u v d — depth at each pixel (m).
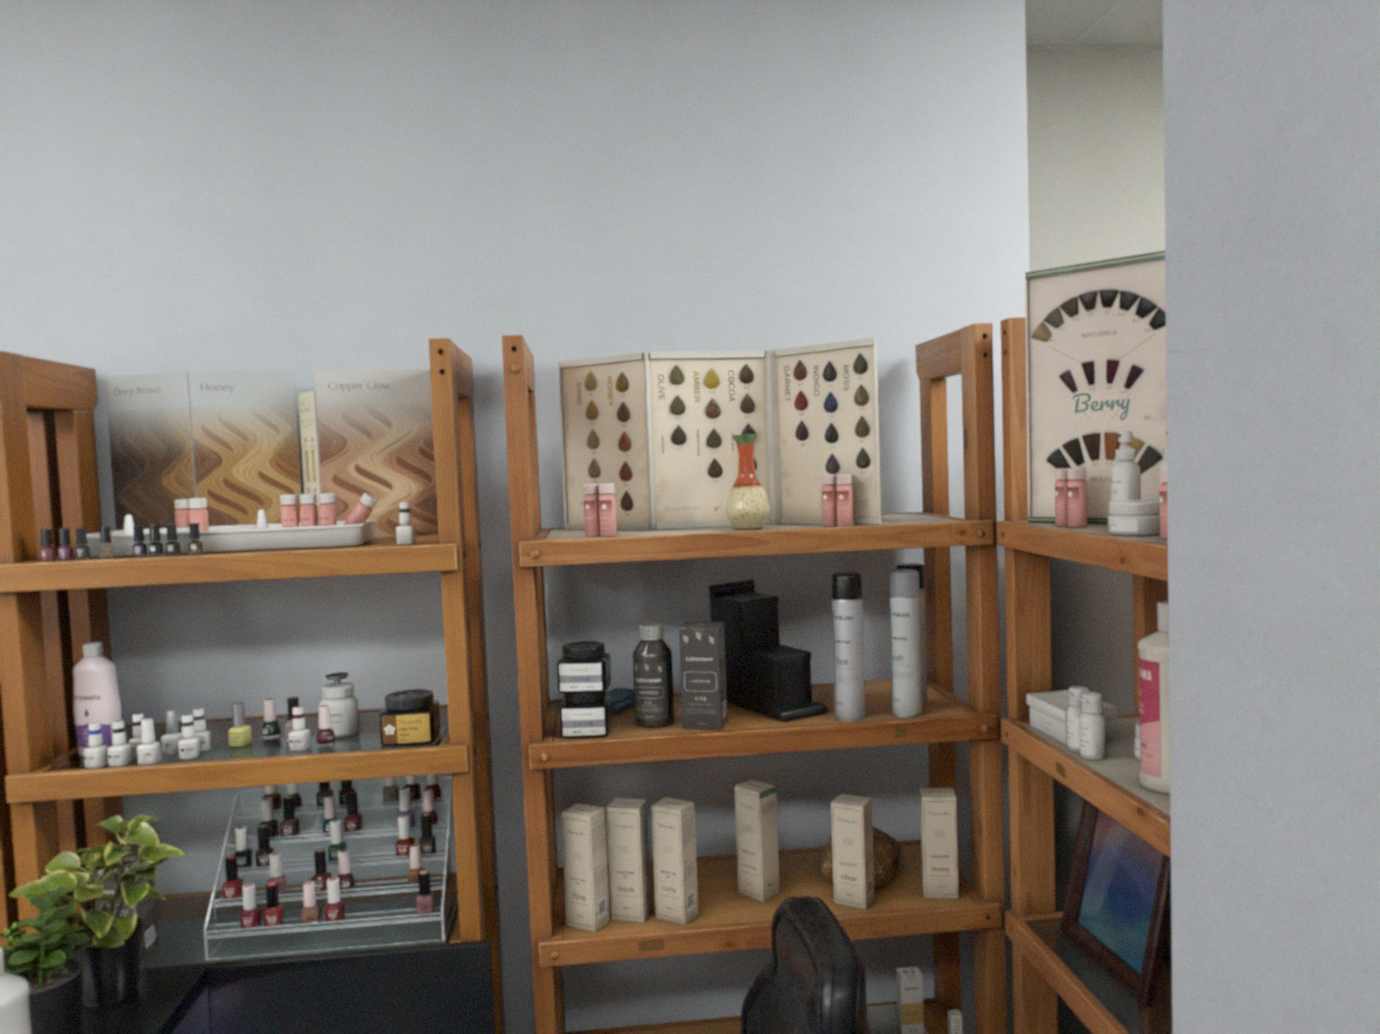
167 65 1.967
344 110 2.005
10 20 1.934
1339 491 0.742
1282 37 0.780
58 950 1.367
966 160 2.137
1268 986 0.847
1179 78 0.916
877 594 2.170
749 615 1.913
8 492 1.655
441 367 1.712
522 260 2.056
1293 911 0.812
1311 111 0.753
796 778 2.175
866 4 2.097
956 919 1.823
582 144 2.055
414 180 2.026
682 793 2.152
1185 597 0.942
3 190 1.950
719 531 1.794
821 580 2.156
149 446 1.913
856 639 1.807
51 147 1.954
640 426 1.888
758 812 1.873
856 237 2.122
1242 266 0.840
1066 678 2.323
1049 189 2.927
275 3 1.981
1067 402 1.662
